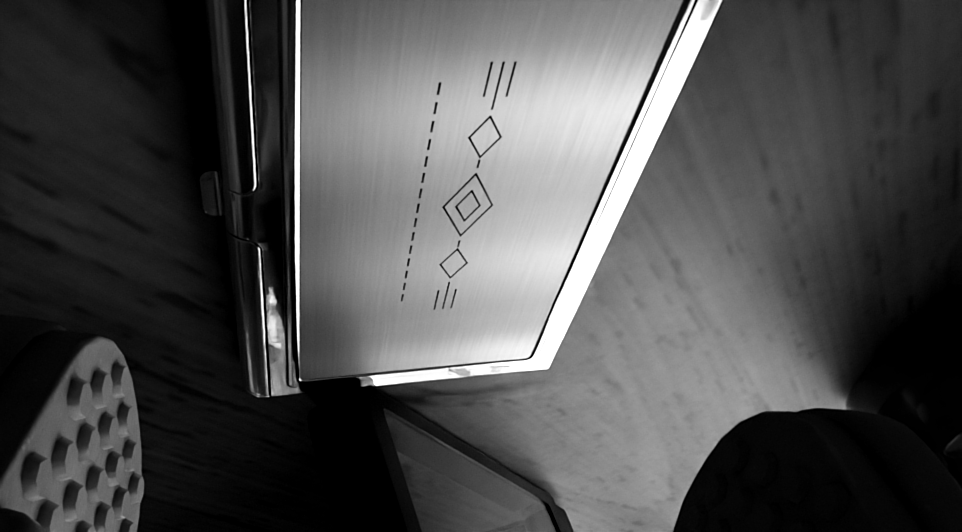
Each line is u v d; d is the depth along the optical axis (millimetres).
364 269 121
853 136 127
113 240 113
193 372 148
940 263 170
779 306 173
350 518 149
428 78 91
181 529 209
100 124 95
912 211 150
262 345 133
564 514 245
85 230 110
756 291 165
